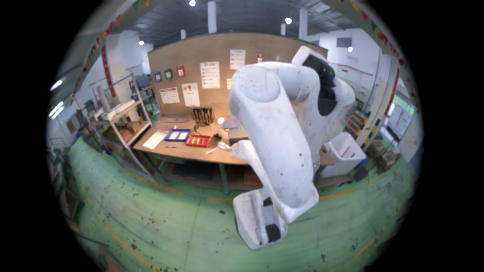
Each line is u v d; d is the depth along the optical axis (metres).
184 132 1.061
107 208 0.743
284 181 0.149
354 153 0.958
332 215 0.885
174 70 0.990
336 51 5.643
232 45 0.809
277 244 0.786
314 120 0.242
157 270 0.382
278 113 0.148
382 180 0.850
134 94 3.918
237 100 0.165
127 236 0.583
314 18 4.394
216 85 1.099
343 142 1.217
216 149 0.880
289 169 0.140
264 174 0.289
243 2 5.077
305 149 0.142
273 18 7.612
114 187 1.106
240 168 1.445
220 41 0.787
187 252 0.698
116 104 1.433
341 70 5.927
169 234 0.832
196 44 0.806
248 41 0.769
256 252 0.740
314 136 0.277
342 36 3.886
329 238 0.644
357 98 4.734
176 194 1.285
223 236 0.905
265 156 0.161
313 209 1.043
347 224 0.673
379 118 0.935
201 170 1.380
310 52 0.184
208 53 0.872
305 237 0.775
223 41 0.786
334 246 0.518
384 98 0.691
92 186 0.870
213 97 1.196
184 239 0.823
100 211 0.614
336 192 1.141
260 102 0.152
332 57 6.567
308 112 0.229
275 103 0.152
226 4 5.561
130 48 5.637
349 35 3.017
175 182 1.435
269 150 0.153
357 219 0.638
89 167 1.188
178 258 0.610
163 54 0.851
